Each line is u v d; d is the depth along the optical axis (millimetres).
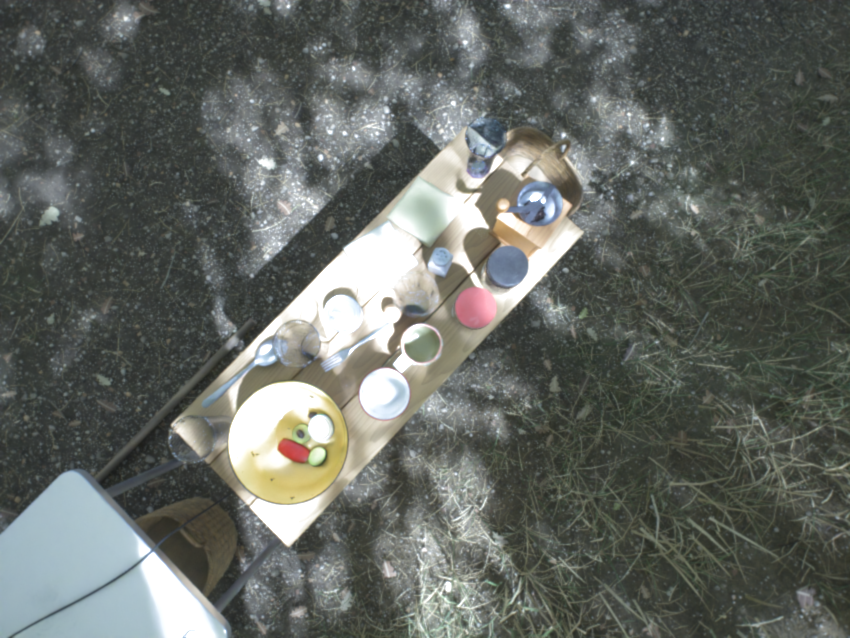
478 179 1010
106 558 780
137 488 1457
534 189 870
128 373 1488
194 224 1542
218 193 1554
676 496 1180
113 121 1580
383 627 1346
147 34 1609
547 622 1195
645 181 1559
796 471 1085
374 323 978
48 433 1473
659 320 1395
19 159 1563
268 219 1543
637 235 1532
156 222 1543
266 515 938
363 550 1424
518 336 1504
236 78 1596
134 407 1482
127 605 772
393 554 1404
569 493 1256
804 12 1622
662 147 1572
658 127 1578
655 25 1617
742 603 1030
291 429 951
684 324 1384
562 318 1503
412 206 995
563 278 1524
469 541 1317
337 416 920
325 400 922
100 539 783
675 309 1413
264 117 1581
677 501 1174
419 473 1453
